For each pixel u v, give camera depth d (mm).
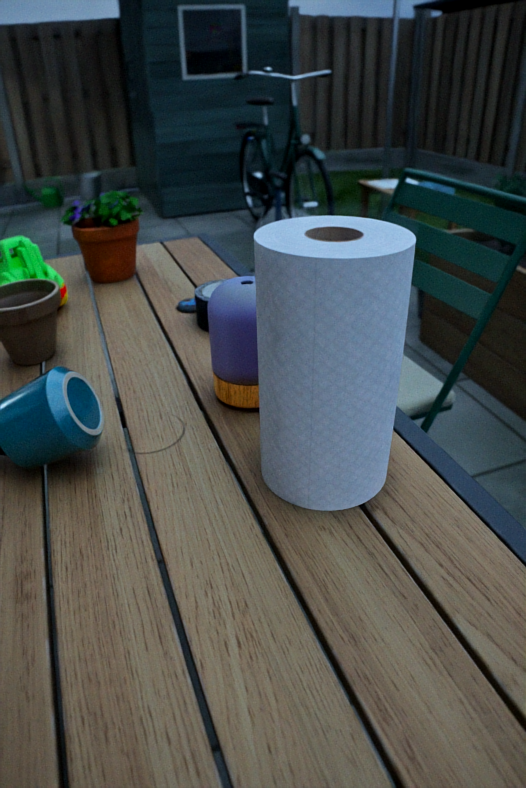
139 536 456
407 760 291
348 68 5936
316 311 373
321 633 372
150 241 1252
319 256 353
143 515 478
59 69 5078
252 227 4181
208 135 4279
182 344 768
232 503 488
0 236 4424
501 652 346
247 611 388
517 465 1621
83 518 476
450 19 5384
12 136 5225
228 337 564
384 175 4315
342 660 350
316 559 427
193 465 536
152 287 977
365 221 433
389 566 417
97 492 505
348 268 352
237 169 4503
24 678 342
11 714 320
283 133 4453
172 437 578
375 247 368
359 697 327
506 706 314
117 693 334
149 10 3659
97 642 367
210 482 514
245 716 320
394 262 361
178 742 306
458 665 341
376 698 325
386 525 456
